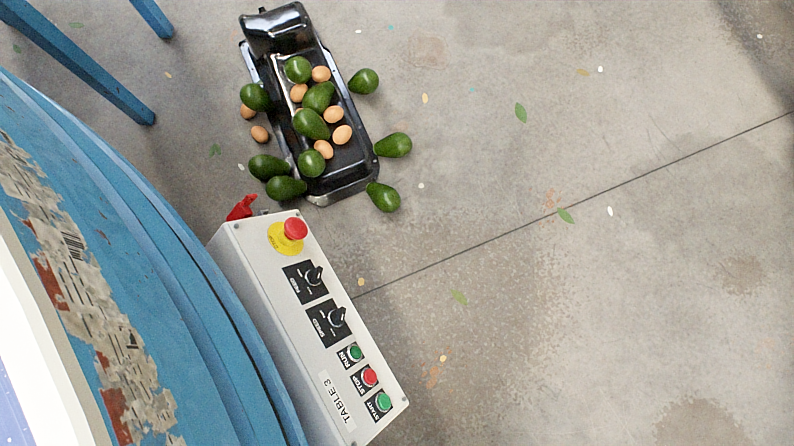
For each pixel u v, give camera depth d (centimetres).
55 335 20.9
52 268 23.9
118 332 26.0
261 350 50.3
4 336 20.1
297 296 62.6
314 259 68.9
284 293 61.5
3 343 20.0
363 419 59.1
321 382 57.8
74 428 19.3
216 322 42.1
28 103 42.9
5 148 27.8
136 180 53.5
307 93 108.1
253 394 41.1
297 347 58.2
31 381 19.7
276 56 114.5
